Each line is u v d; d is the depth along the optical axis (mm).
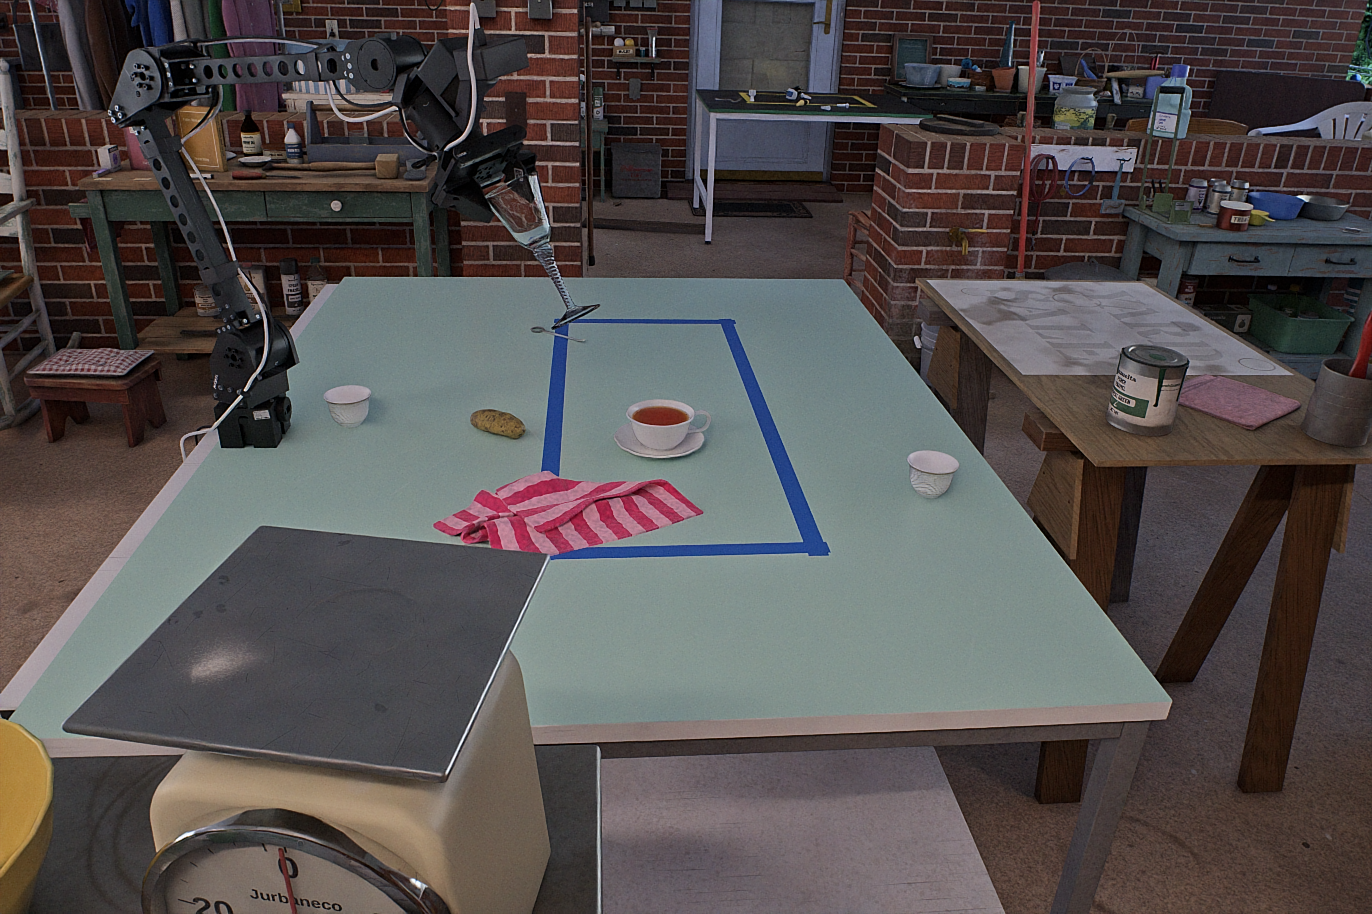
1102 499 1729
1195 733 2073
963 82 6317
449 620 486
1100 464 1563
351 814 435
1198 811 1876
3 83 3164
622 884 1418
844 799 1578
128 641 1087
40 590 2396
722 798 1572
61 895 587
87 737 954
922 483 1426
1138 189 3855
